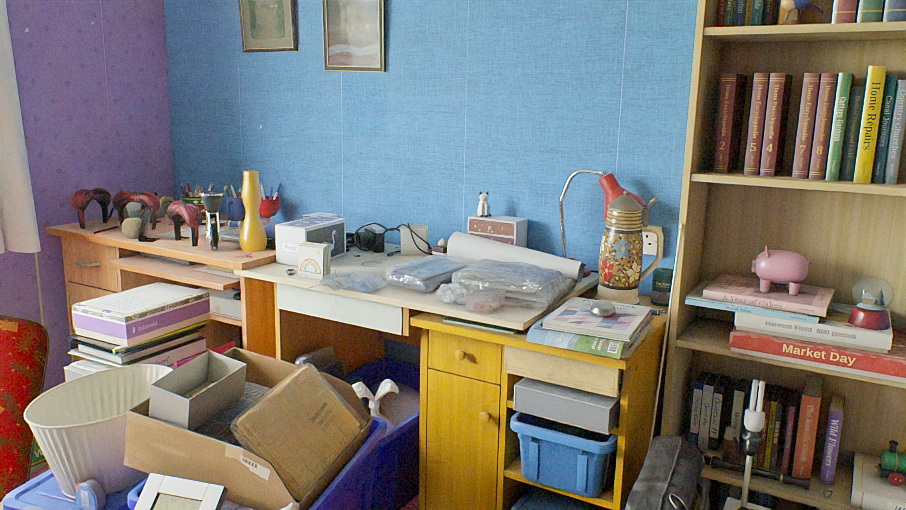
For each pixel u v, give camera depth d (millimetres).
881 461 1827
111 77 2918
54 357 2852
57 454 1664
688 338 1922
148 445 1578
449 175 2505
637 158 2162
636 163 2166
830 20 1830
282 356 2256
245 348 2331
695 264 2017
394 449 2136
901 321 1859
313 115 2770
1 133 2451
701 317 2112
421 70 2493
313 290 2118
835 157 1693
